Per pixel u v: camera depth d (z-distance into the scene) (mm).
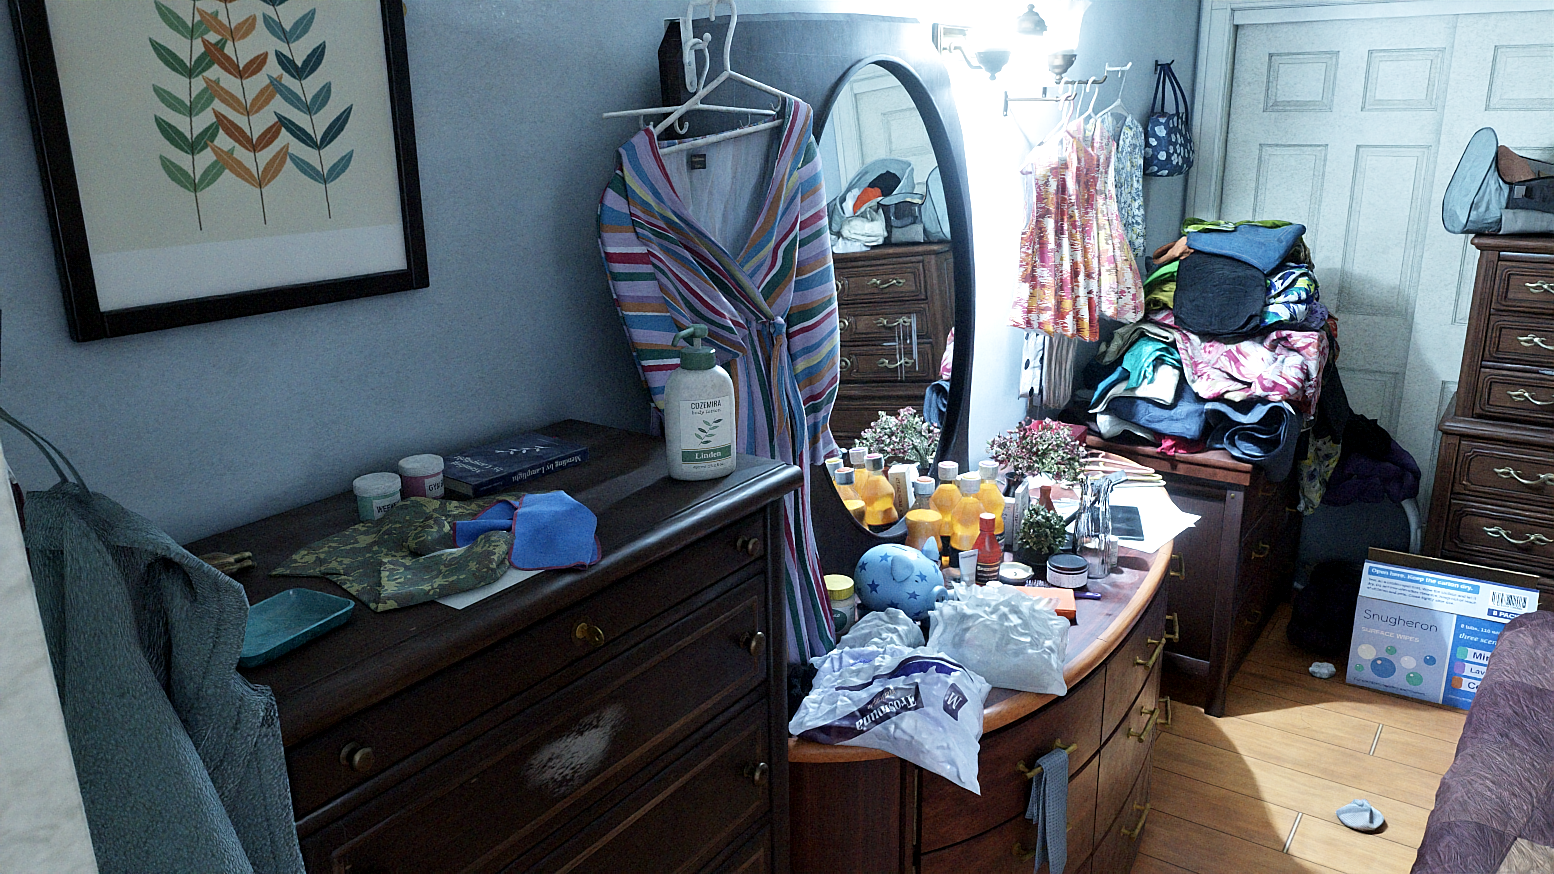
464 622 1075
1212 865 2717
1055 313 2898
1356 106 3966
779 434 1834
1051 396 3229
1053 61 2795
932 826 1843
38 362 1138
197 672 609
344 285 1387
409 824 1073
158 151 1192
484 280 1590
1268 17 3998
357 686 972
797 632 1916
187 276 1237
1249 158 4207
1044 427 2621
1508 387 3393
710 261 1676
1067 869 2119
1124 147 3504
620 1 1724
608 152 1752
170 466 1264
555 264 1697
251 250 1292
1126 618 2170
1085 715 2051
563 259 1708
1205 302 3296
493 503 1317
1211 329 3263
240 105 1256
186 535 1292
